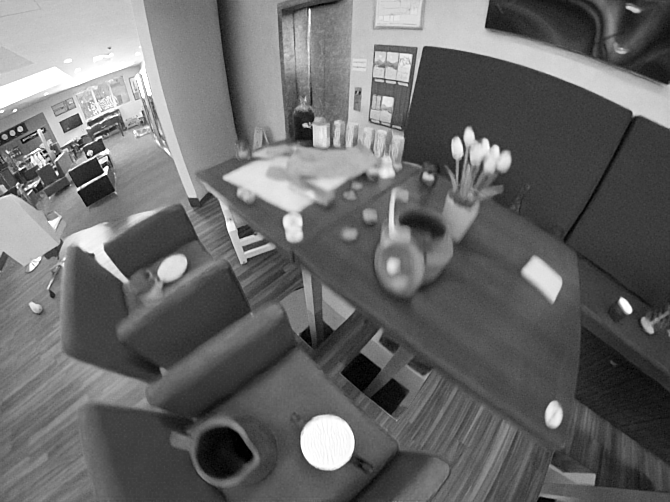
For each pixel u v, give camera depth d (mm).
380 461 355
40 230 1141
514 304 392
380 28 1232
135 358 457
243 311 662
